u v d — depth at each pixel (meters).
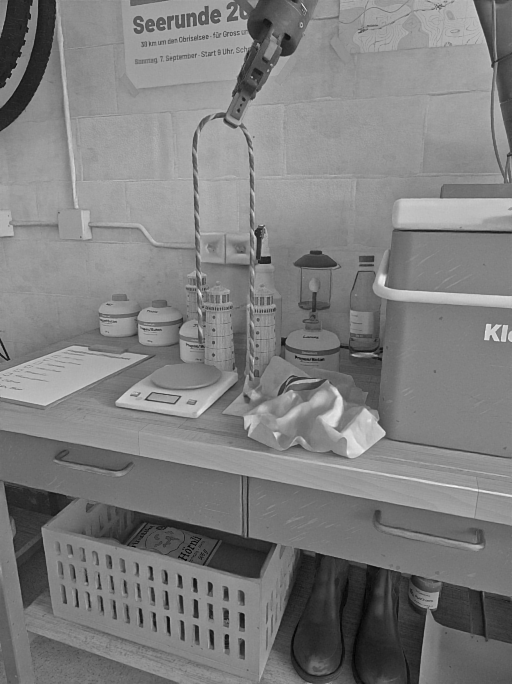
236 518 0.738
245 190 1.175
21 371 0.950
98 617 1.014
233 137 1.153
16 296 1.493
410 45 0.984
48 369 0.962
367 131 1.053
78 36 1.212
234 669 0.924
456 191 0.688
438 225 0.589
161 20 1.133
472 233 0.578
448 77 0.980
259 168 1.150
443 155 1.019
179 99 1.170
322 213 1.129
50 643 1.253
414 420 0.660
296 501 0.695
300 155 1.112
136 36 1.162
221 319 0.908
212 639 0.989
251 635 0.888
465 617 1.069
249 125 1.132
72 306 1.433
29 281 1.462
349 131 1.065
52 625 1.045
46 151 1.328
